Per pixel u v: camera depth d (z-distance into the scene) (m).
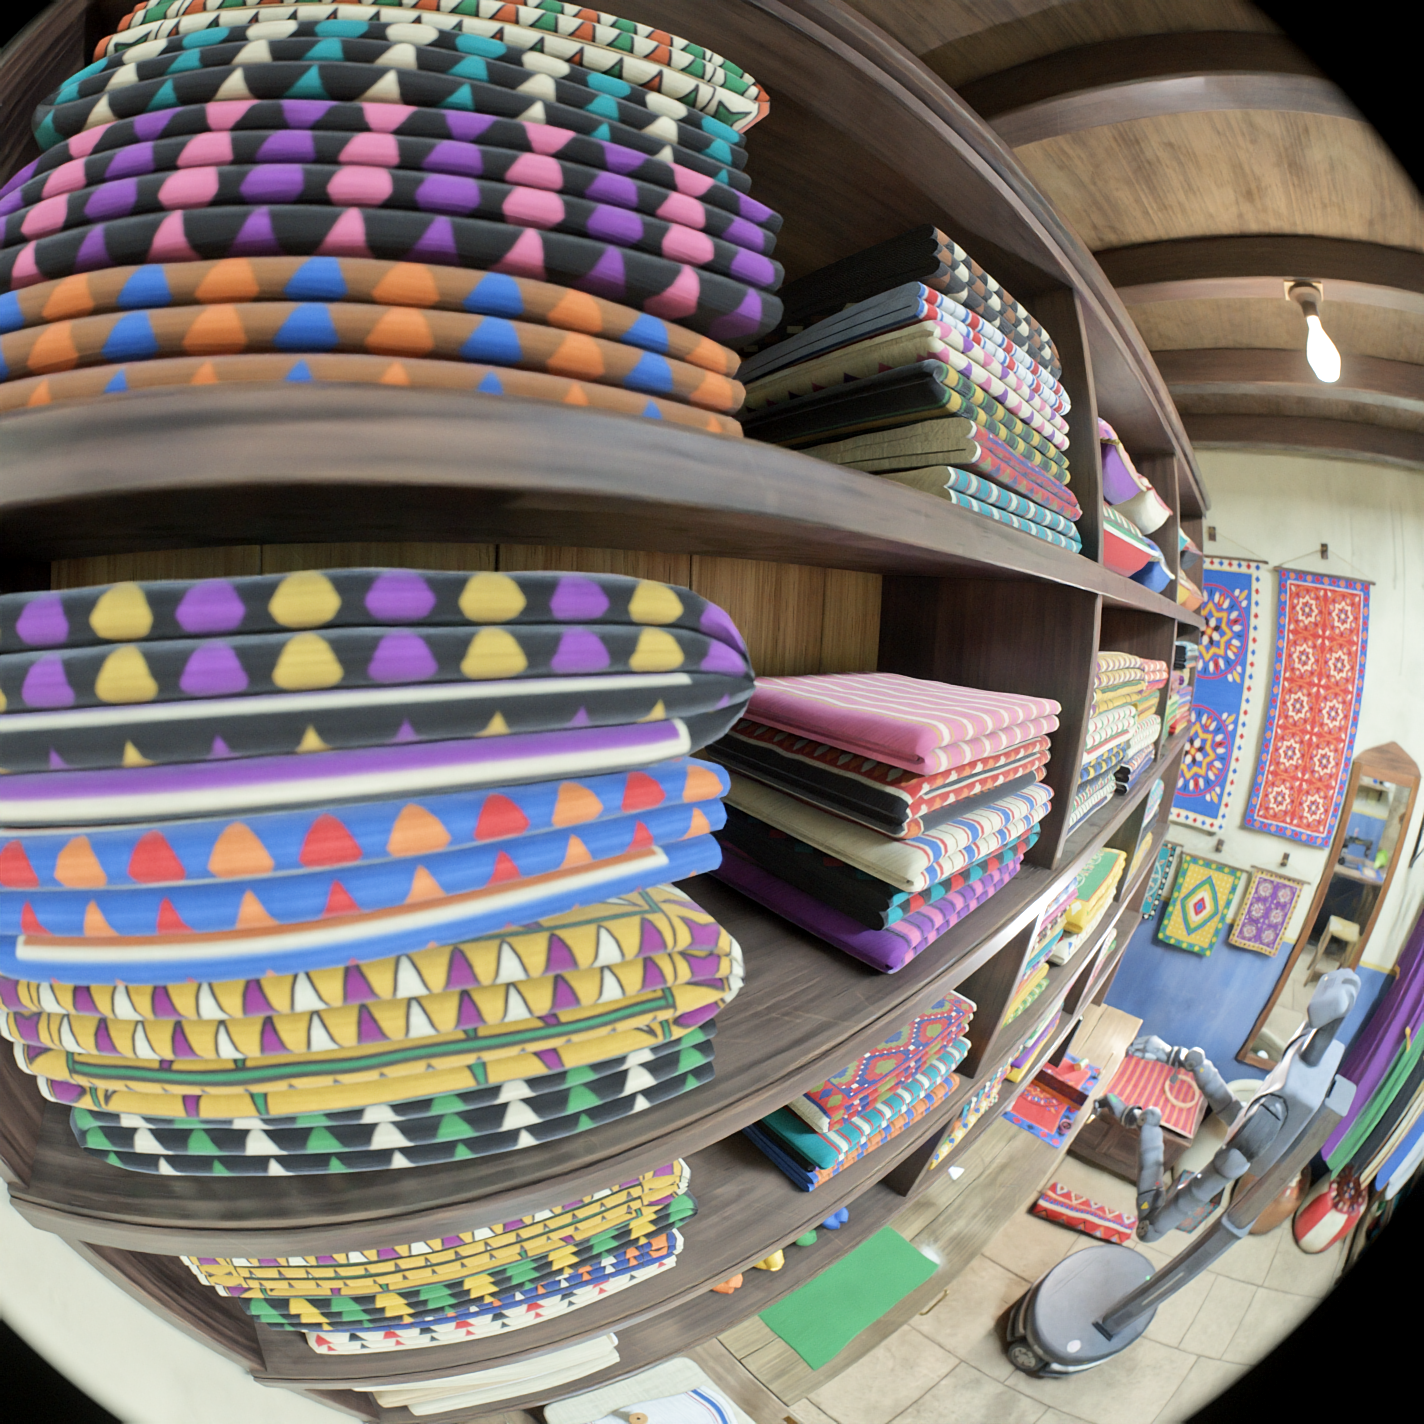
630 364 0.191
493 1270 0.216
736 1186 0.441
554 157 0.156
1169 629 0.829
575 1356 0.274
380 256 0.142
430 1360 0.193
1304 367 0.550
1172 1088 1.161
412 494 0.199
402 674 0.171
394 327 0.145
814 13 0.162
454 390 0.143
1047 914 0.616
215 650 0.138
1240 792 1.352
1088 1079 1.090
